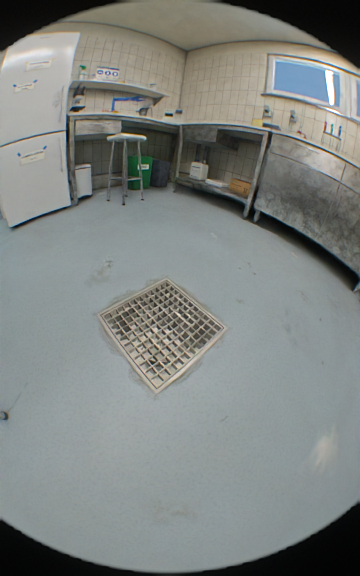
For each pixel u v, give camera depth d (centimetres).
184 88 124.5
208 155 176.9
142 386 34.9
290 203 96.1
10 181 66.0
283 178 90.0
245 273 72.8
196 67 85.6
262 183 105.5
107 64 54.7
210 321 52.9
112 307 51.4
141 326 48.8
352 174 44.3
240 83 78.5
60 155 82.6
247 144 132.4
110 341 42.7
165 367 39.3
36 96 31.9
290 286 70.2
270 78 51.6
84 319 46.5
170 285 61.9
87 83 62.6
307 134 75.7
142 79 93.5
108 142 144.7
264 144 84.9
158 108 141.8
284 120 83.0
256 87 71.8
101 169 165.2
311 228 91.2
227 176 175.7
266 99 77.3
